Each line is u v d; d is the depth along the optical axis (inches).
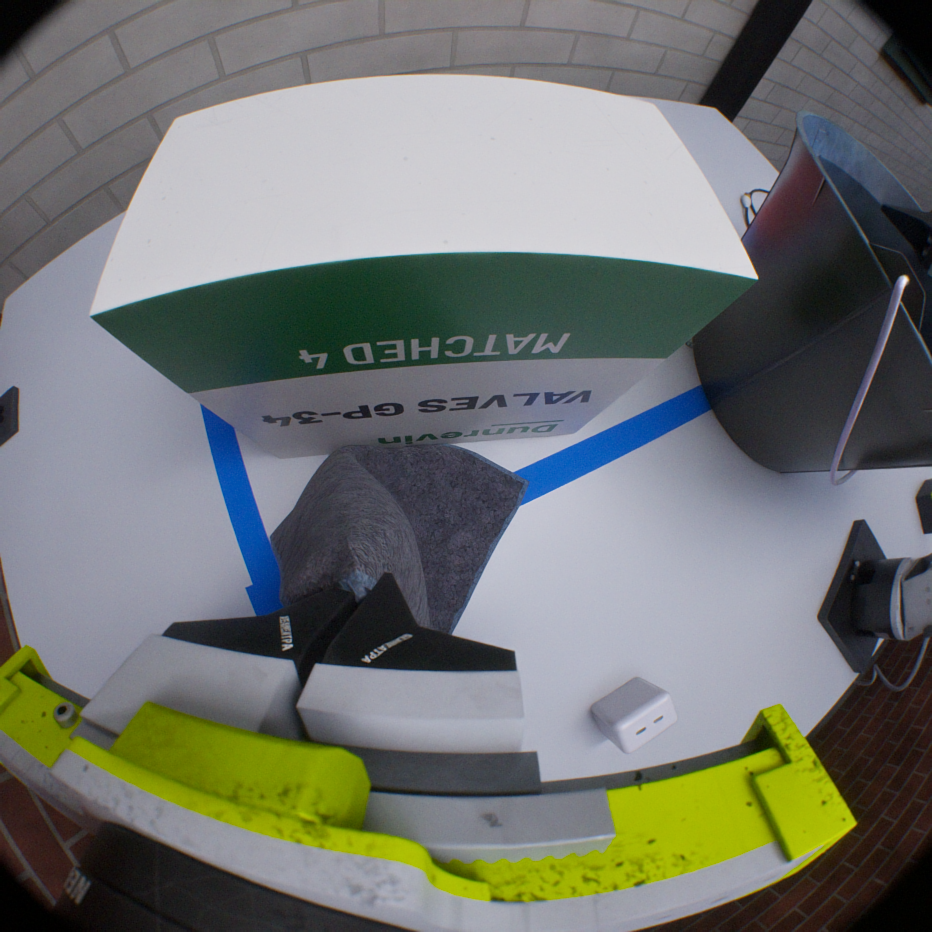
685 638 11.99
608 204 4.62
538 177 4.61
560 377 8.19
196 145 4.42
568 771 10.73
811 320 7.57
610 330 6.29
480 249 4.24
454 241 4.22
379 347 6.18
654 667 11.71
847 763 32.87
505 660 2.83
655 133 5.29
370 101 4.81
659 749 11.05
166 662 2.43
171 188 4.19
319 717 2.26
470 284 4.83
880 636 10.47
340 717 2.25
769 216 8.36
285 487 11.96
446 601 11.53
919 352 4.62
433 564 11.72
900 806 18.04
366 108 4.76
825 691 11.83
